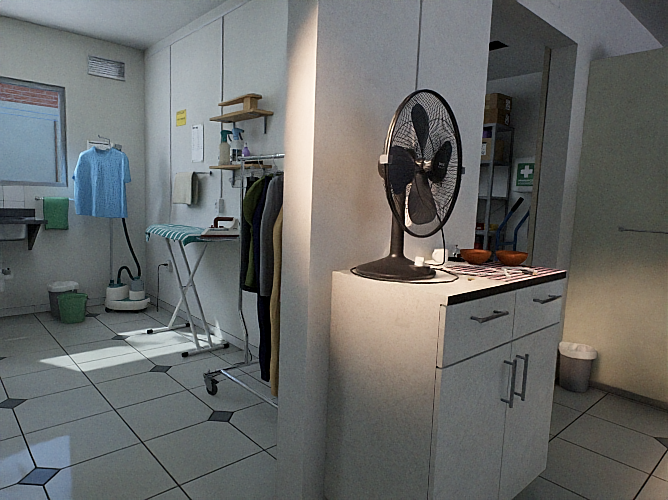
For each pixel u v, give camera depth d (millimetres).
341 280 1467
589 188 2820
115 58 4296
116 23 3764
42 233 4052
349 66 1450
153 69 4300
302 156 1427
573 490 1817
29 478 1765
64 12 3570
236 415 2329
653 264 2591
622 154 2679
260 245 2070
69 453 1941
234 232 3032
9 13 3633
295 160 1455
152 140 4406
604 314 2793
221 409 2388
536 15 2264
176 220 4079
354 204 1534
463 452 1324
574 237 2900
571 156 2754
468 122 1950
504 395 1469
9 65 3760
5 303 3923
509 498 1588
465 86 1904
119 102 4362
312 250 1430
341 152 1468
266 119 2947
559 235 2764
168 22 3698
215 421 2260
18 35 3778
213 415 2320
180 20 3646
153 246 4524
